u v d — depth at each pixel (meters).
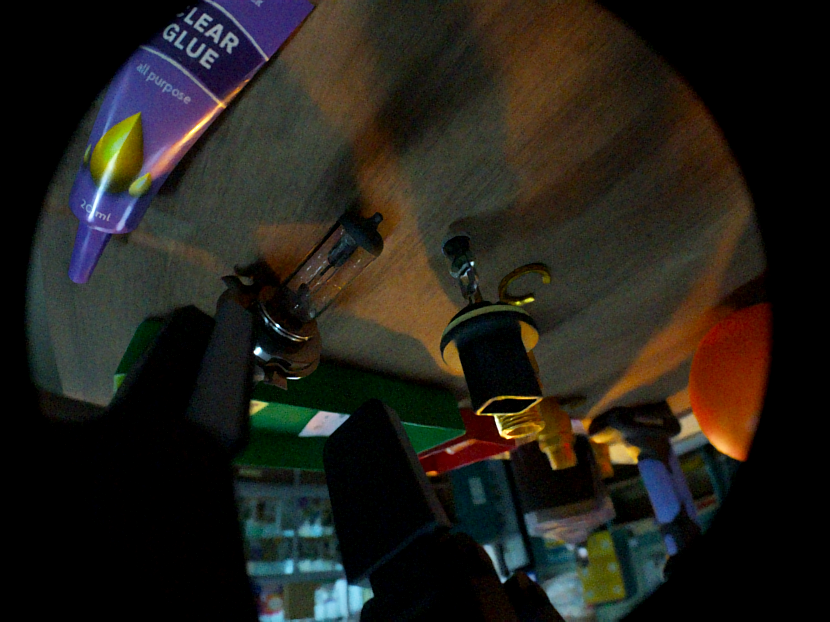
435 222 0.114
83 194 0.067
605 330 0.190
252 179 0.093
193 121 0.068
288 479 1.908
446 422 0.211
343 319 0.153
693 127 0.089
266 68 0.070
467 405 0.263
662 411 0.333
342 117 0.082
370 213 0.108
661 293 0.165
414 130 0.087
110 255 0.107
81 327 0.135
